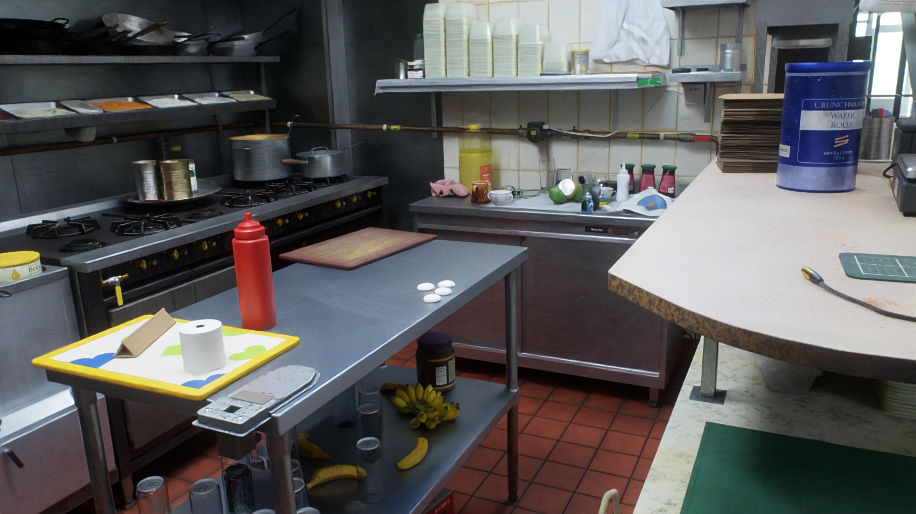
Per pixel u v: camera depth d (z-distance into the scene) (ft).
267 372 4.403
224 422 3.801
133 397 4.428
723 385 4.428
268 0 12.761
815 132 4.825
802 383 4.211
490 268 6.675
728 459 3.598
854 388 4.336
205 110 11.292
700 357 4.856
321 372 4.476
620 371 10.138
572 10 10.871
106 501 5.055
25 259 6.992
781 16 6.383
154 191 10.134
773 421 3.970
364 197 12.103
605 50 10.669
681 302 2.766
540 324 10.524
